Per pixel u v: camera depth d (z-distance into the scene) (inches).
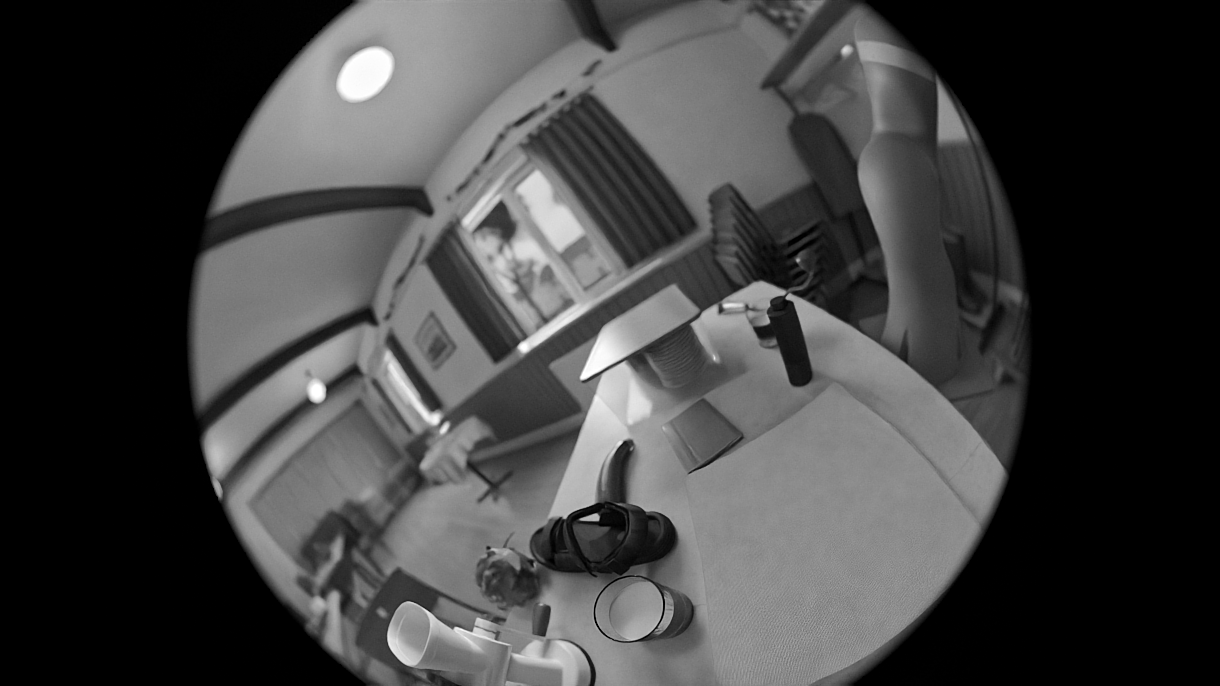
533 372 85.97
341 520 65.29
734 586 5.25
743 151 45.94
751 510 8.09
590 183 55.33
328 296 56.45
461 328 85.30
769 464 9.55
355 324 83.07
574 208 58.90
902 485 3.16
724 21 22.34
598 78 42.48
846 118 23.53
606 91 44.73
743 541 6.98
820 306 56.21
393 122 28.48
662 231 58.21
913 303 7.10
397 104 24.15
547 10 19.09
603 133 48.42
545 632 5.56
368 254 65.78
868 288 43.24
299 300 38.92
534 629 5.57
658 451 17.61
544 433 97.84
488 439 111.01
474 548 51.58
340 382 106.00
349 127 17.50
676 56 35.22
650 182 53.42
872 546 2.54
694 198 54.74
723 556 6.88
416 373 101.90
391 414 138.19
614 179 53.78
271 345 28.87
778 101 34.97
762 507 7.84
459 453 66.41
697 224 55.27
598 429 25.97
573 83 44.26
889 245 7.26
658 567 8.87
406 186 55.75
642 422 22.35
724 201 37.96
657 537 9.91
